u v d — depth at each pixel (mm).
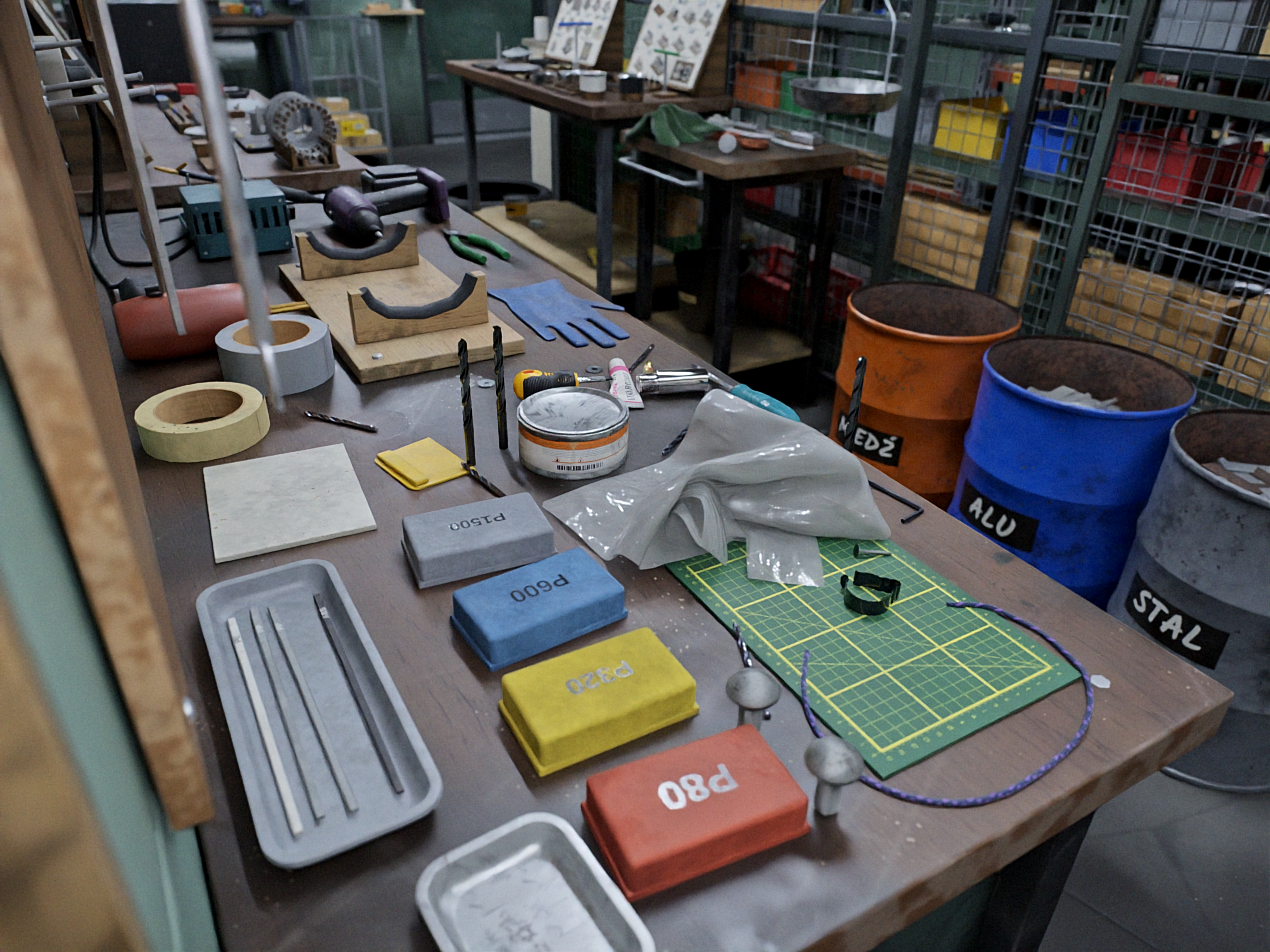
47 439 256
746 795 478
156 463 815
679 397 958
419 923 439
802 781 520
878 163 4589
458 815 494
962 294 2249
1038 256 2257
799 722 559
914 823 496
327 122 1984
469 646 613
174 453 813
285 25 5266
